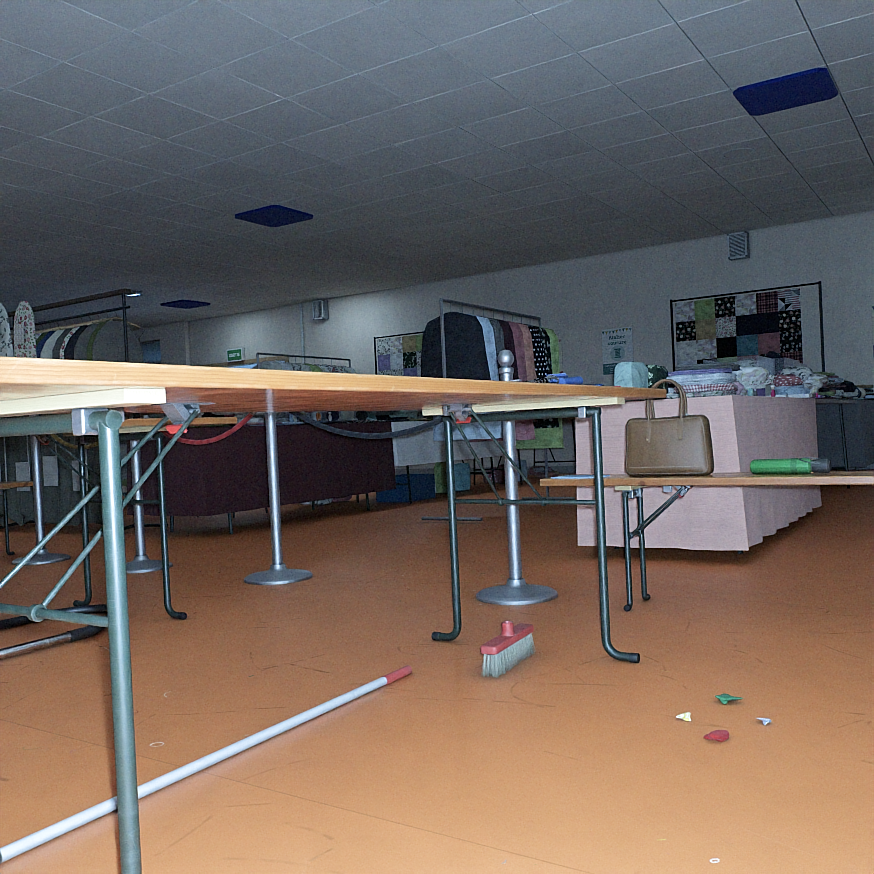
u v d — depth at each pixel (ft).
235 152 21.616
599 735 5.957
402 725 6.349
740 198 28.549
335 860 4.379
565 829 4.597
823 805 4.735
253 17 14.743
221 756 5.773
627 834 4.509
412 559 14.587
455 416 7.386
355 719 6.532
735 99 19.615
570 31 15.831
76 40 15.273
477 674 7.576
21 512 22.380
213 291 41.518
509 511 10.903
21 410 3.649
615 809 4.806
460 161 23.199
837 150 23.806
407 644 8.764
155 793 5.326
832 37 16.609
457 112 19.606
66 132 19.700
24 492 22.259
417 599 11.089
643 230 32.657
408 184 25.124
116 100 18.010
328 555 15.559
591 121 20.602
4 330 21.933
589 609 10.008
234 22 14.888
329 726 6.403
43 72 16.506
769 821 4.578
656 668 7.500
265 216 27.623
